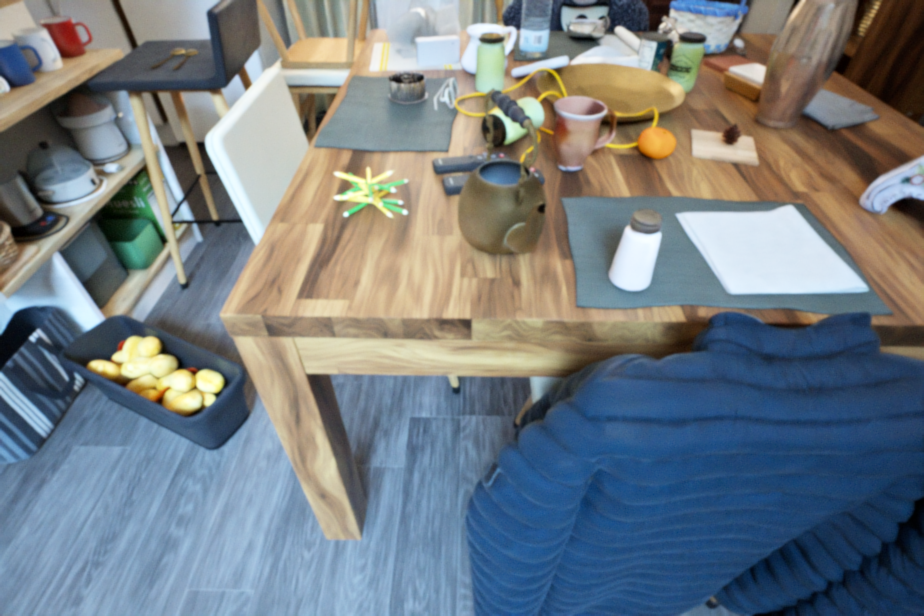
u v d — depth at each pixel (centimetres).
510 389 149.8
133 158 166.2
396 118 110.4
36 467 130.5
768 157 98.0
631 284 66.9
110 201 172.5
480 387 150.3
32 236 133.3
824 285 68.2
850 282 68.1
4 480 127.8
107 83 133.5
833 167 95.1
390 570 112.4
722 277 69.6
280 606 107.0
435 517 121.3
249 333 67.2
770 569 78.3
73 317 147.5
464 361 71.5
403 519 120.9
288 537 117.7
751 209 83.5
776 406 47.9
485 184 67.5
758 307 65.8
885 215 82.9
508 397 147.6
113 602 107.5
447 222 80.7
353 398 147.1
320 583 110.4
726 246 75.2
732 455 50.2
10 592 108.8
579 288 68.4
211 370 136.7
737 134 105.7
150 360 138.4
